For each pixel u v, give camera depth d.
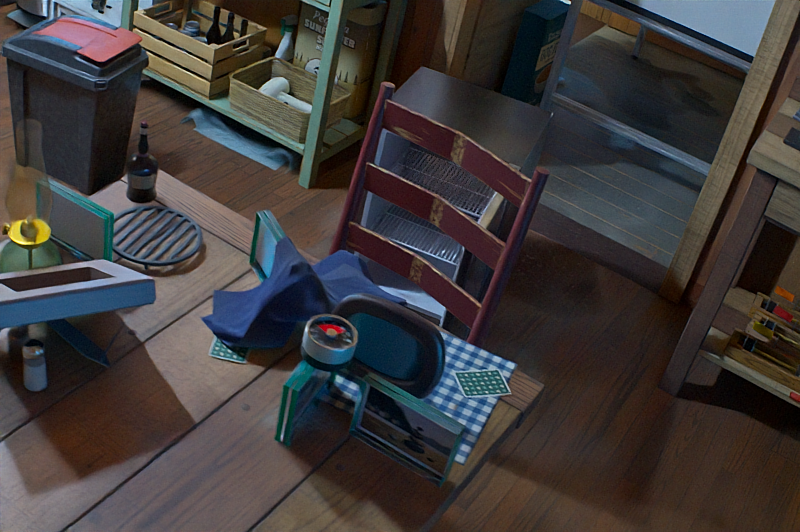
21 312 1.385
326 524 1.393
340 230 2.194
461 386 1.684
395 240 2.954
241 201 3.359
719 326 3.002
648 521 2.551
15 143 3.215
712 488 2.696
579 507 2.549
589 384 2.960
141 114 3.687
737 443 2.870
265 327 1.652
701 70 5.256
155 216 1.896
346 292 1.825
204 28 3.846
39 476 1.344
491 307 2.014
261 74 3.675
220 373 1.594
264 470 1.451
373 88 3.655
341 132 3.597
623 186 3.995
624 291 3.394
